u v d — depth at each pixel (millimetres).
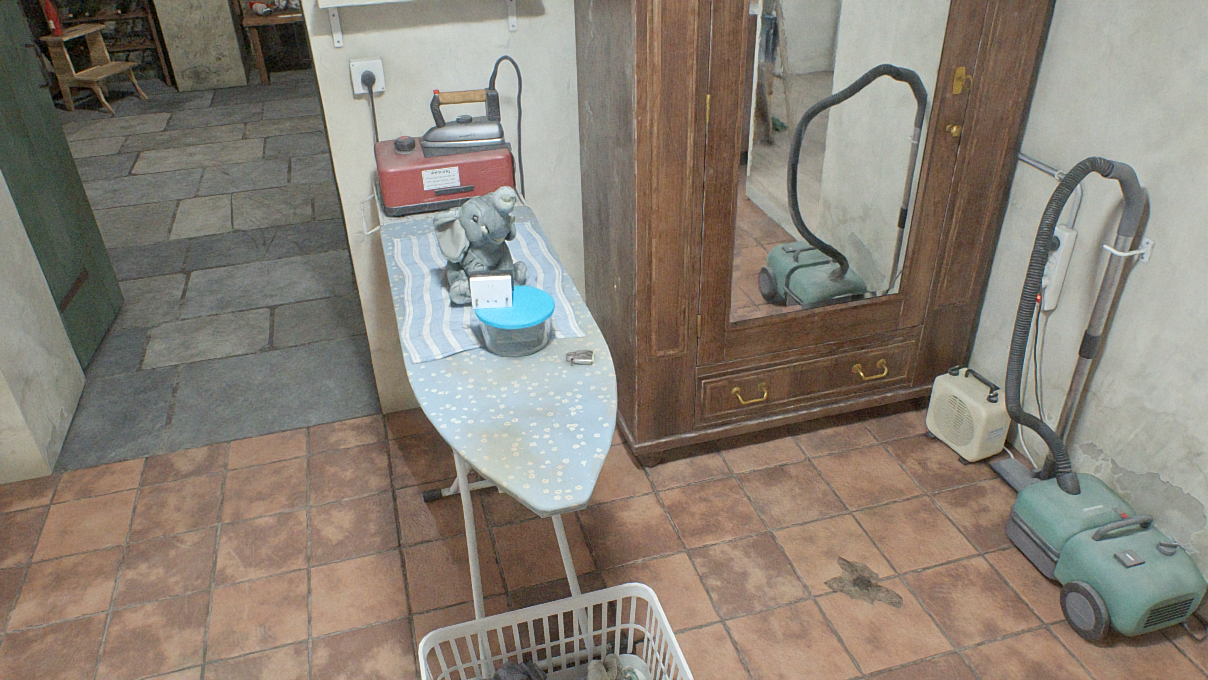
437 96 2202
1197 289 2016
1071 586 2109
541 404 1502
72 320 3157
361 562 2389
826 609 2208
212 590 2323
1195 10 1904
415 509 2562
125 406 3040
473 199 1715
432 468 2716
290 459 2778
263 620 2228
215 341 3392
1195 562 2149
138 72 6655
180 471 2737
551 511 1285
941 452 2713
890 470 2648
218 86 6411
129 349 3360
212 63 6322
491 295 1606
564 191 2730
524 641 2151
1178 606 2023
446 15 2370
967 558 2345
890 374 2728
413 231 2118
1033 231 2486
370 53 2365
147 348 3363
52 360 2907
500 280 1592
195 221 4380
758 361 2556
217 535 2498
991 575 2288
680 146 2130
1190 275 2027
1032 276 1923
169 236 4238
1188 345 2063
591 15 2277
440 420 1471
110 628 2220
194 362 3271
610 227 2456
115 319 3560
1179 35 1950
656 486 2617
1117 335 2260
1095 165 1956
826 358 2620
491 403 1508
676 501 2559
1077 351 2403
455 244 1749
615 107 2209
